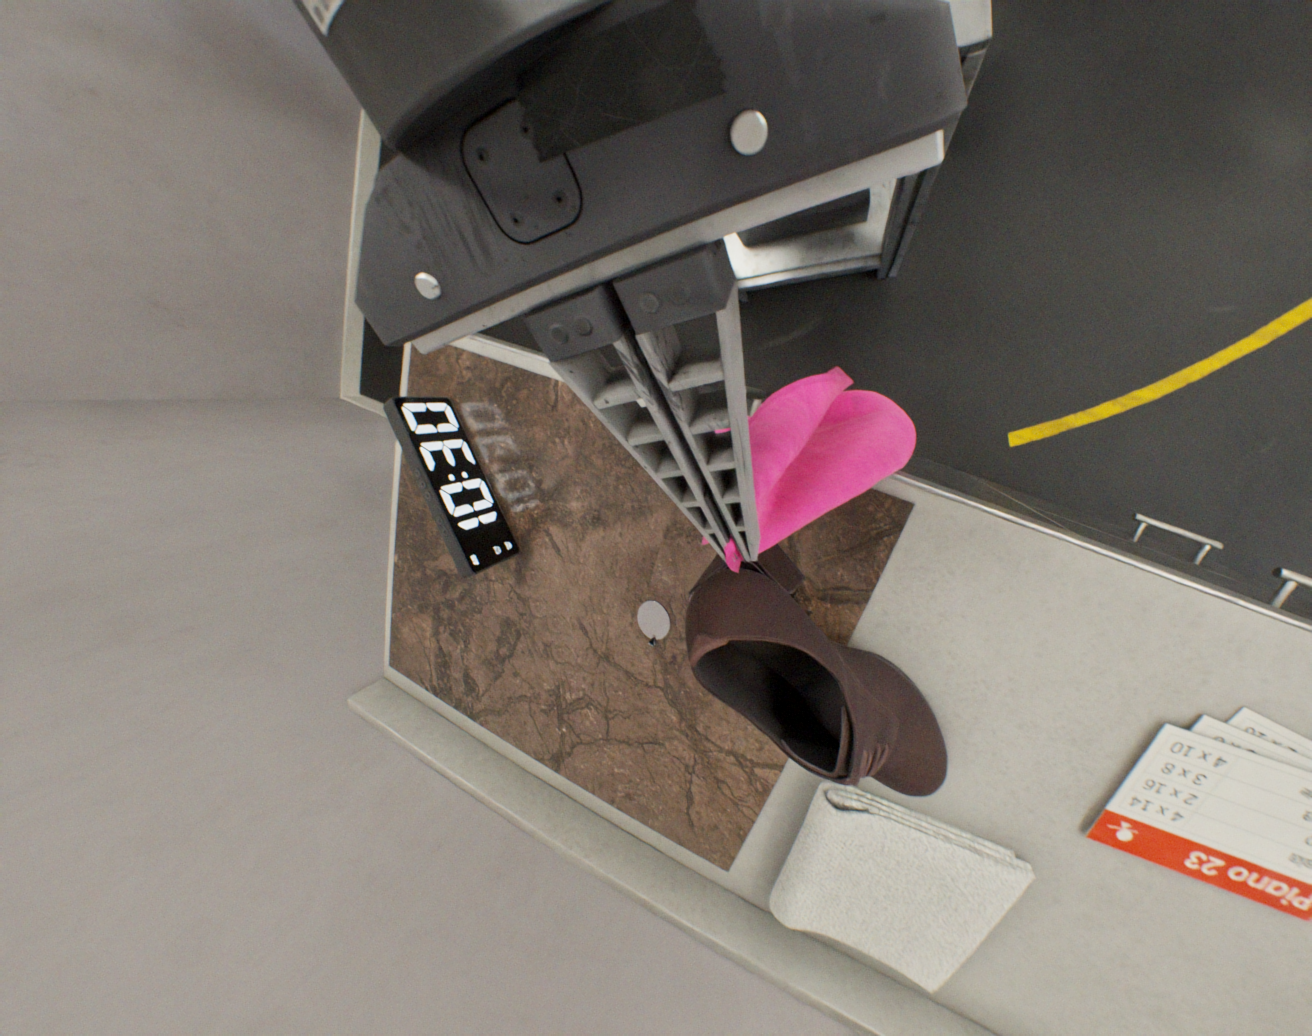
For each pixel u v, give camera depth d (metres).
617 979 0.348
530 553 0.413
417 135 0.072
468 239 0.087
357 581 0.720
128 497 0.728
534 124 0.069
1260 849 0.257
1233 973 0.281
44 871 0.291
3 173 0.781
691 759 0.402
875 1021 0.350
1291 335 0.784
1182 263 0.822
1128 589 0.259
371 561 0.782
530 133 0.070
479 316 0.110
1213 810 0.262
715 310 0.091
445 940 0.340
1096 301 0.888
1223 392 0.843
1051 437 0.973
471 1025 0.298
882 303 1.033
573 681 0.430
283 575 0.677
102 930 0.276
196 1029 0.252
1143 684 0.267
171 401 1.165
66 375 0.972
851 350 1.080
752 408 0.506
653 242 0.088
